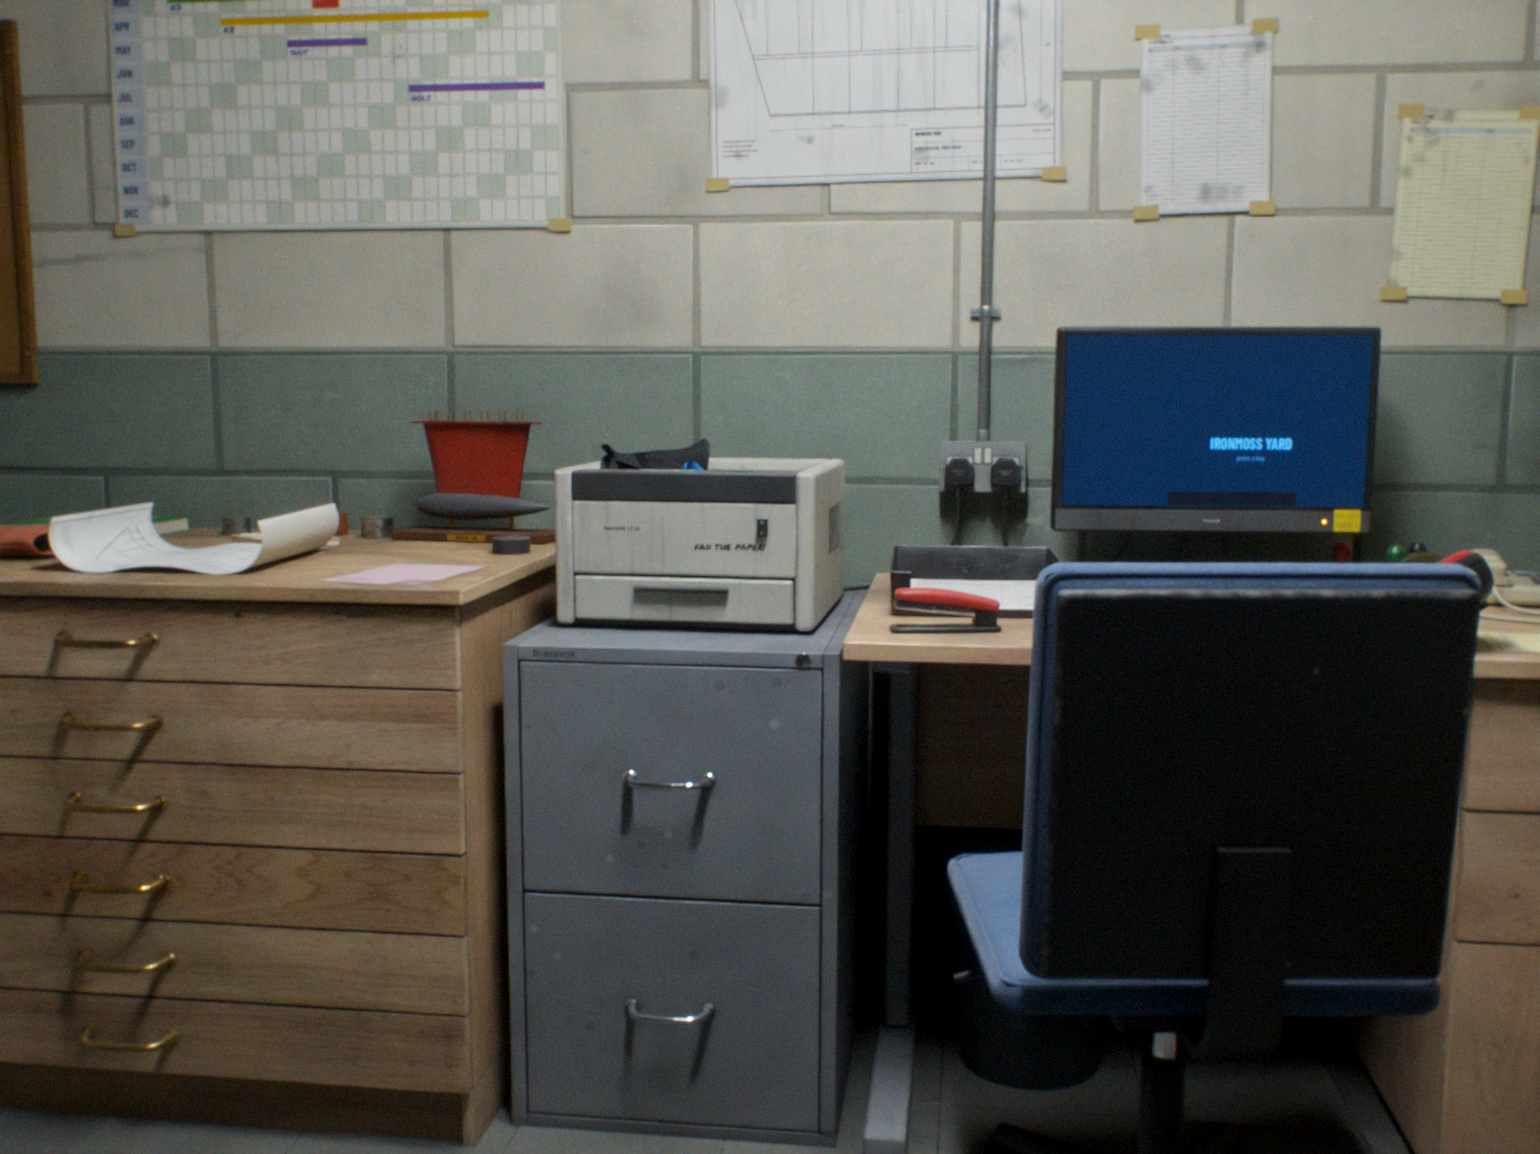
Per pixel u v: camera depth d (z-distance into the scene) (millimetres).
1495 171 2366
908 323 2524
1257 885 1425
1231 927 1432
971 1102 2203
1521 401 2409
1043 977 1465
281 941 2046
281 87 2612
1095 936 1451
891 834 2331
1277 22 2380
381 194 2613
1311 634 1385
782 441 2579
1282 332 2293
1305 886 1441
